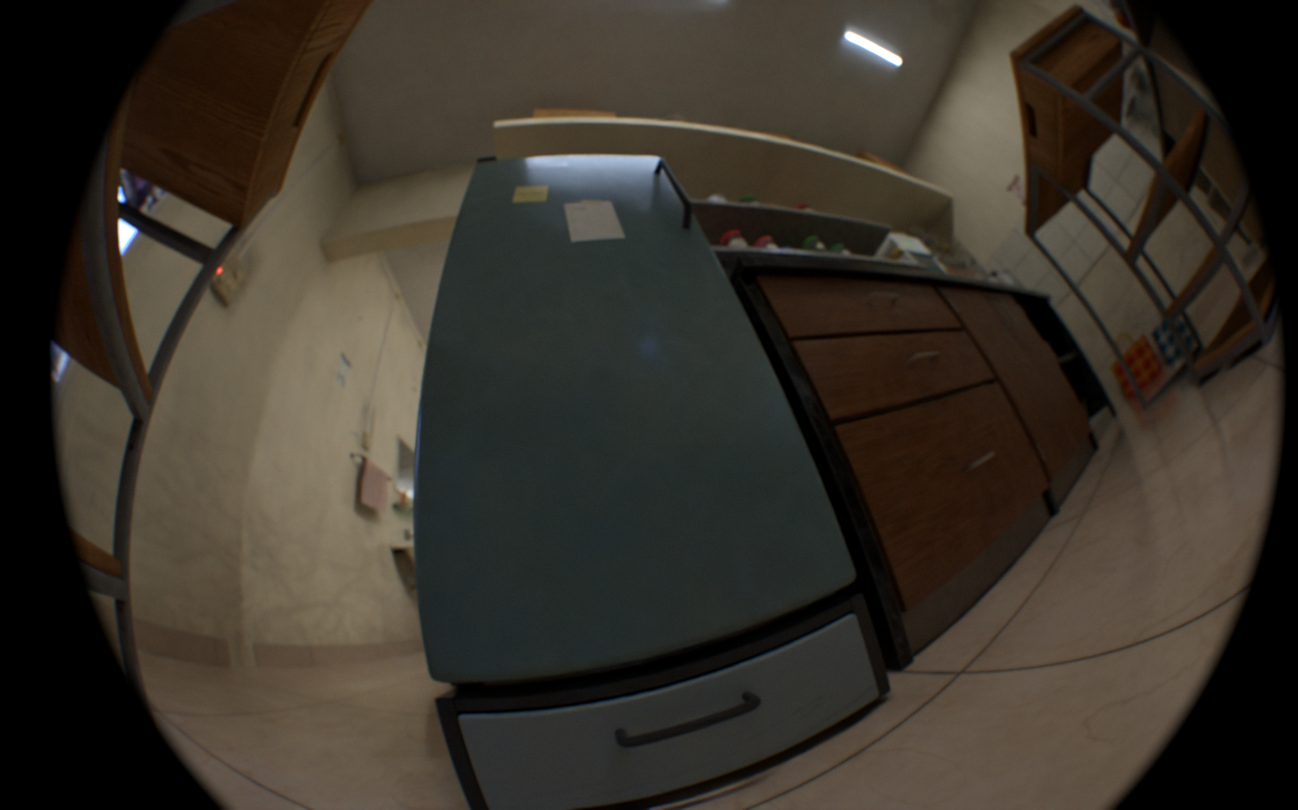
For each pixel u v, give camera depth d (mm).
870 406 627
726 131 1676
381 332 2272
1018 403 751
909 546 481
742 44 1718
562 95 1811
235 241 290
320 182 1285
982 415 685
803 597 374
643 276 627
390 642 1487
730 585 373
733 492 437
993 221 1984
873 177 2054
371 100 1338
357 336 1898
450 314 510
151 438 300
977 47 1427
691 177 1867
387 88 1330
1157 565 112
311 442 1299
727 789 230
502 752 223
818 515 437
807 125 2320
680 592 361
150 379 128
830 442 579
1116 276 1087
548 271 596
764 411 513
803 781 207
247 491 766
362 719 393
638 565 370
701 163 1801
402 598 1854
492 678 272
